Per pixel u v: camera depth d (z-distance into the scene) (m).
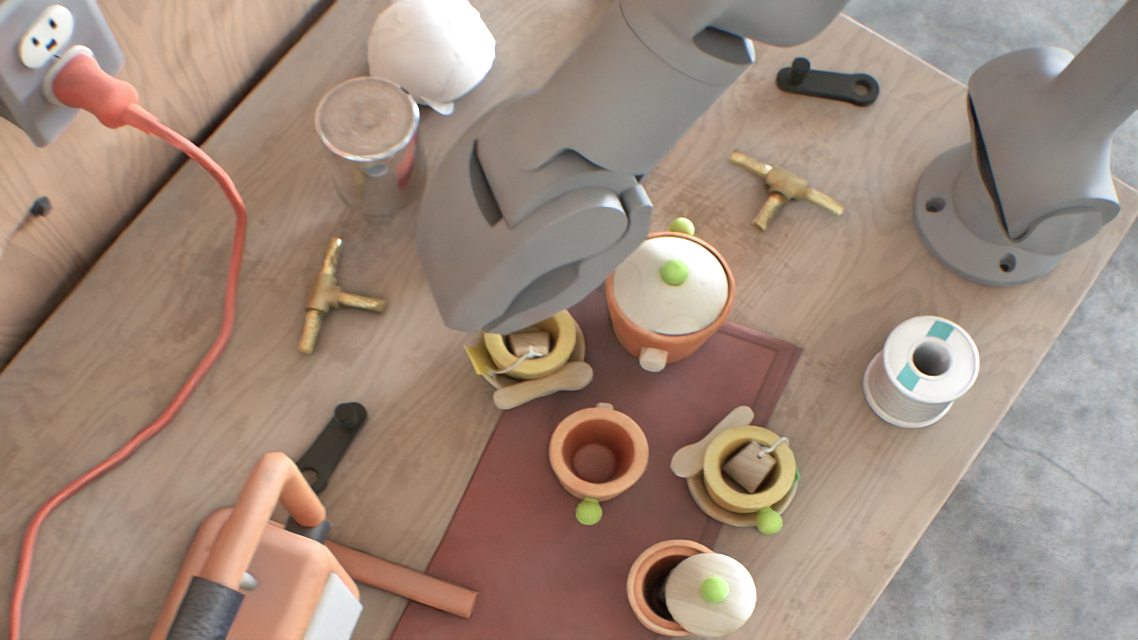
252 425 0.884
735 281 0.911
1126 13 0.685
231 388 0.889
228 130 0.929
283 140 0.928
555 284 0.728
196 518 0.870
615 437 0.856
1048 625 1.797
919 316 0.847
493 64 0.943
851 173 0.930
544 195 0.664
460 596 0.844
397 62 0.888
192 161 0.924
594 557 0.867
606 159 0.650
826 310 0.907
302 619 0.666
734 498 0.838
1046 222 0.800
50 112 0.715
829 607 0.865
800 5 0.587
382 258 0.910
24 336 0.912
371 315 0.901
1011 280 0.904
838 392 0.895
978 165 0.848
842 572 0.870
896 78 0.947
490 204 0.706
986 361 0.902
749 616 0.810
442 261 0.726
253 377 0.891
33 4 0.644
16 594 0.851
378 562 0.850
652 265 0.820
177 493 0.874
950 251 0.905
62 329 0.896
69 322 0.897
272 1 0.905
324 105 0.808
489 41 0.904
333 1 0.976
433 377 0.893
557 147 0.651
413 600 0.859
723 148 0.932
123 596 0.859
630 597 0.814
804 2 0.587
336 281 0.898
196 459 0.879
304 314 0.901
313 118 0.932
